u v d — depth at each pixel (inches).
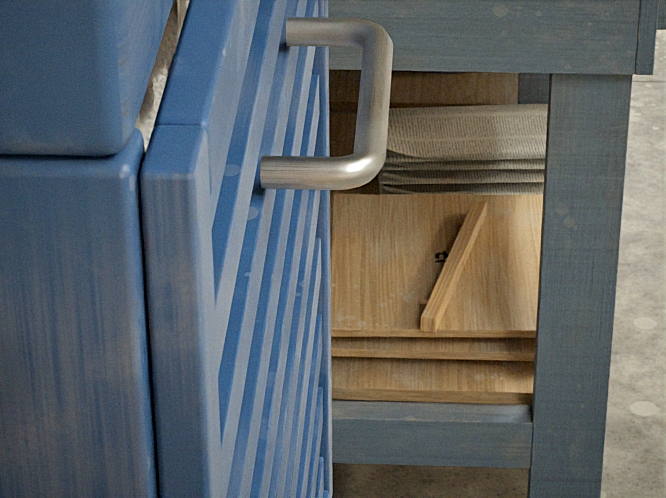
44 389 16.75
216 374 17.57
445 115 115.11
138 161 15.97
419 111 115.59
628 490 103.43
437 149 112.34
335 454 96.85
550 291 91.50
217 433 17.75
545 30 84.12
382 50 25.96
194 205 15.93
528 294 99.52
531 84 120.37
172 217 15.97
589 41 84.26
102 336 16.44
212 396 17.28
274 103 25.66
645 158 134.71
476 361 98.58
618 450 106.41
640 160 134.47
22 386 16.74
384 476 104.60
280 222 26.24
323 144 34.45
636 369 112.99
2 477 17.24
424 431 95.86
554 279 91.17
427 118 114.86
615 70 84.86
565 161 88.08
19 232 15.98
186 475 17.27
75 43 15.11
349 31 26.68
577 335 92.62
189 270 16.21
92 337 16.45
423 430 95.83
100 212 15.85
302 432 31.41
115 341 16.46
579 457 96.12
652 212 128.38
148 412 16.91
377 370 97.96
